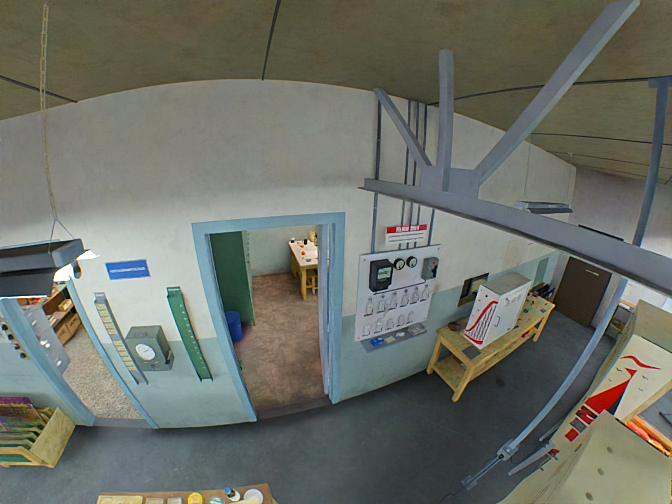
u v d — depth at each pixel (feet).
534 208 5.565
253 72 3.302
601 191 8.774
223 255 9.678
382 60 2.919
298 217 4.800
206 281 4.441
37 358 2.848
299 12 1.723
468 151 6.040
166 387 4.744
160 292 4.125
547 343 9.062
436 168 2.892
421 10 1.571
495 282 6.759
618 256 1.046
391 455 5.271
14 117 1.668
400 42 2.309
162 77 2.702
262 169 4.269
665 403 3.324
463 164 6.103
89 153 2.748
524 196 7.951
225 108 3.635
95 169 2.899
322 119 4.374
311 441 5.760
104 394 5.258
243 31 1.969
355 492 4.153
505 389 7.076
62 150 2.428
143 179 3.410
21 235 2.299
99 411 4.529
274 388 7.733
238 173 4.119
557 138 5.239
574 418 2.778
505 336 7.050
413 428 6.161
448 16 1.576
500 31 1.564
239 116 3.783
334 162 4.756
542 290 10.494
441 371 7.869
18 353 2.526
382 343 6.503
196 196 3.933
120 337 3.816
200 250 4.220
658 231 5.666
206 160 3.810
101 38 1.193
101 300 3.544
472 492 3.649
